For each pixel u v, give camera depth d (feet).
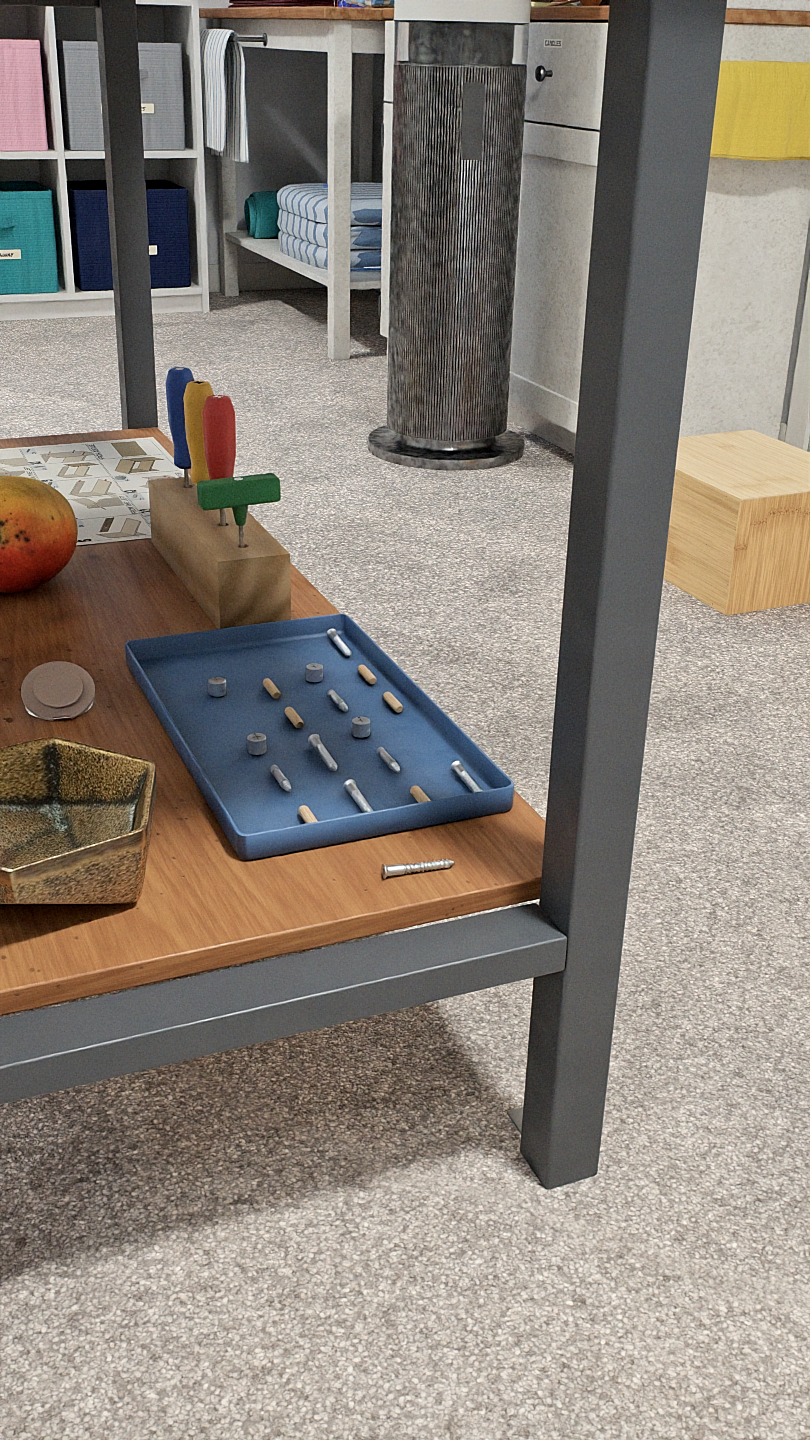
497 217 8.383
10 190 13.308
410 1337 2.964
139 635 4.319
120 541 5.100
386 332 11.393
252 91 13.965
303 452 9.144
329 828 3.201
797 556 6.752
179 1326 2.975
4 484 4.438
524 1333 2.980
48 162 12.960
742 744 5.499
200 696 3.917
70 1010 2.764
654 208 2.395
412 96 8.125
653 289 2.459
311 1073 3.706
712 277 8.369
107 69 5.871
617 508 2.620
